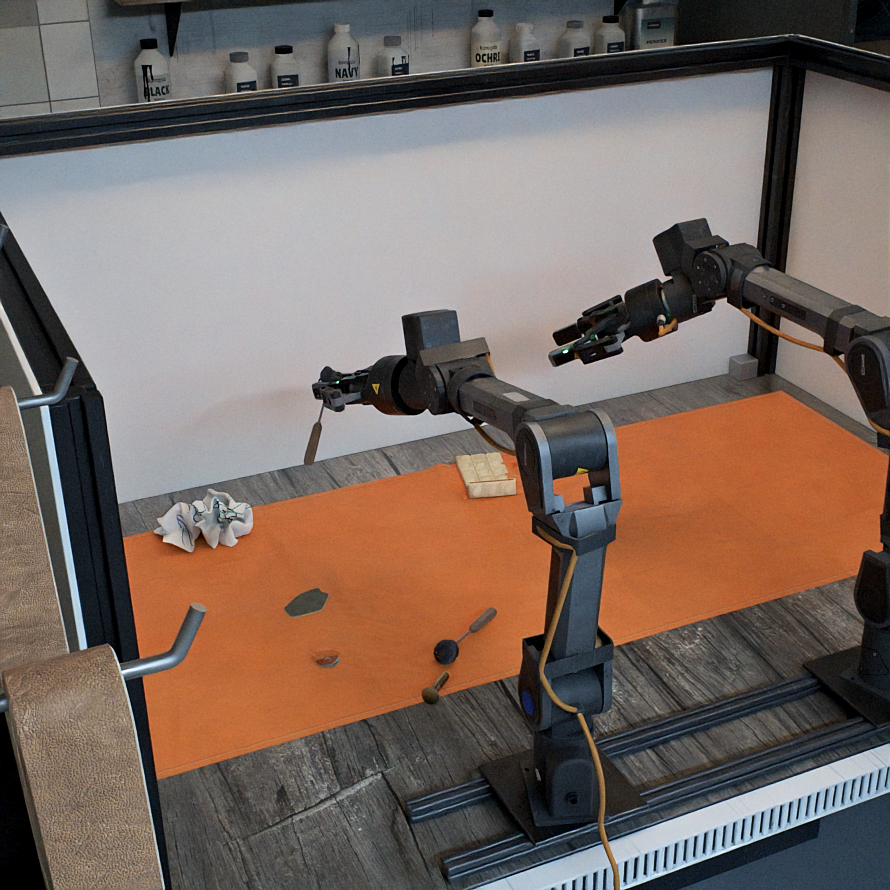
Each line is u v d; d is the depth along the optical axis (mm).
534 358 2335
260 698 1666
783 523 2030
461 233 2177
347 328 2160
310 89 1960
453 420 2317
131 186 1924
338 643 1767
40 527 471
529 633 1782
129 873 333
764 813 1489
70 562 1045
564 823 1423
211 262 2020
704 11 3168
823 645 1749
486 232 2195
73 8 2711
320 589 1885
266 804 1496
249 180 1993
